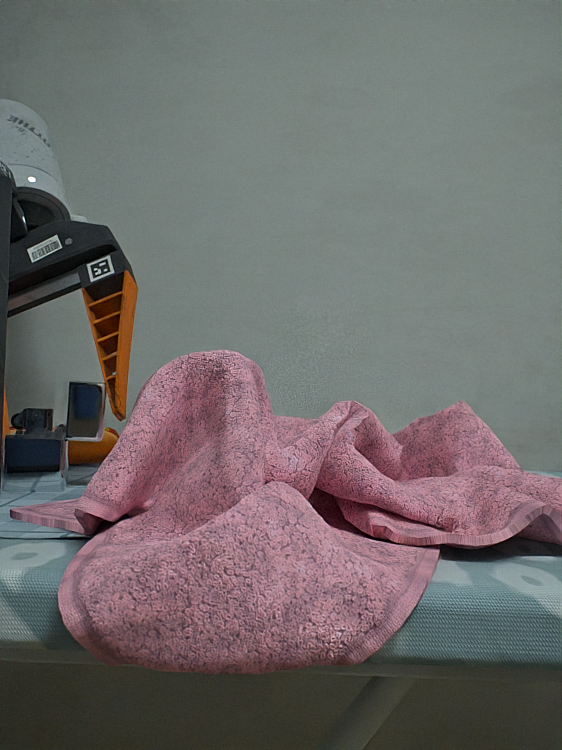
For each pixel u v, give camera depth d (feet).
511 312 2.233
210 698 2.232
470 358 2.233
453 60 2.245
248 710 2.229
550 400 2.227
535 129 2.239
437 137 2.243
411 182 2.242
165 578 0.703
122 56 2.261
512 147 2.239
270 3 2.256
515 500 0.956
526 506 0.932
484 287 2.235
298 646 0.719
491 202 2.238
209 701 2.232
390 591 0.764
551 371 2.228
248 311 2.245
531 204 2.236
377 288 2.240
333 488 1.022
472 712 2.219
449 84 2.244
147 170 2.255
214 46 2.257
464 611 0.792
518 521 0.914
